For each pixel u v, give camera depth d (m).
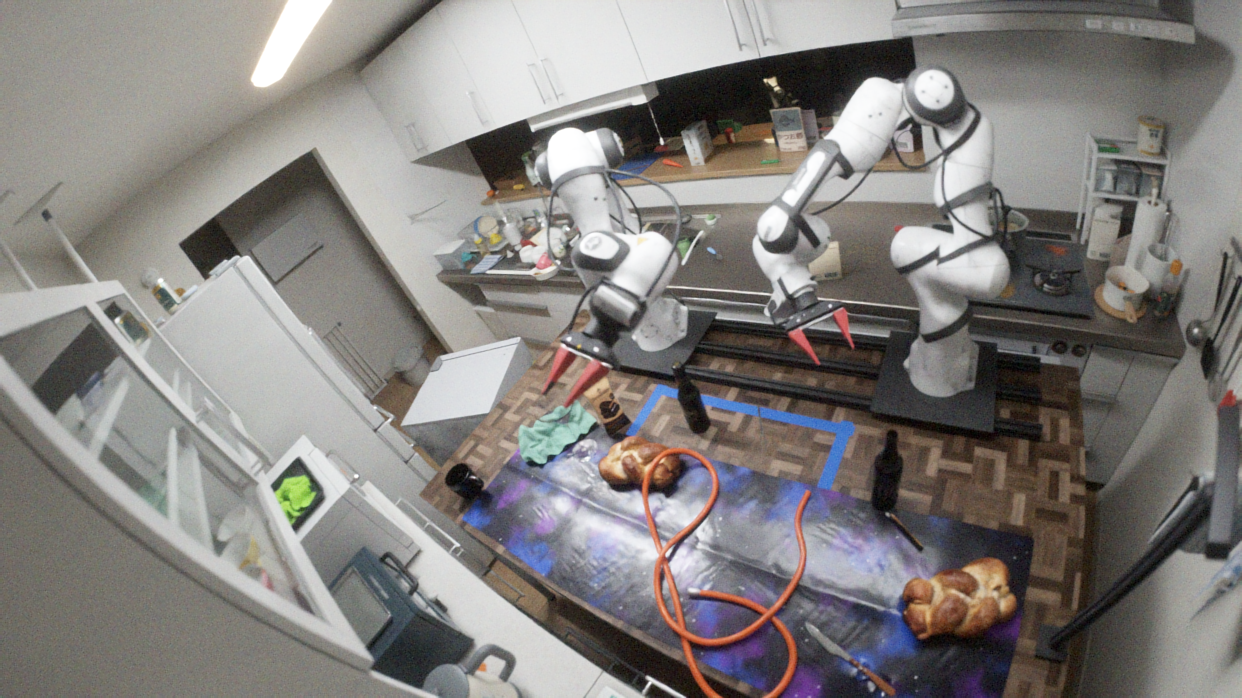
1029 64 1.013
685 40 1.387
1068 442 0.728
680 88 7.583
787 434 1.094
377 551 1.152
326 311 3.665
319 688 0.407
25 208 0.739
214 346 1.198
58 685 0.188
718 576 0.894
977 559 0.679
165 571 0.291
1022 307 1.099
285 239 3.218
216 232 3.189
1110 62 0.811
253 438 1.320
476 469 1.427
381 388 4.076
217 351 1.207
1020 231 1.161
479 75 2.005
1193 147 0.609
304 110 2.309
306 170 3.325
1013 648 0.531
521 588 2.044
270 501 0.750
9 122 0.414
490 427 1.561
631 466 1.120
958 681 0.544
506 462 1.396
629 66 1.578
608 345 0.753
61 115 0.577
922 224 1.581
